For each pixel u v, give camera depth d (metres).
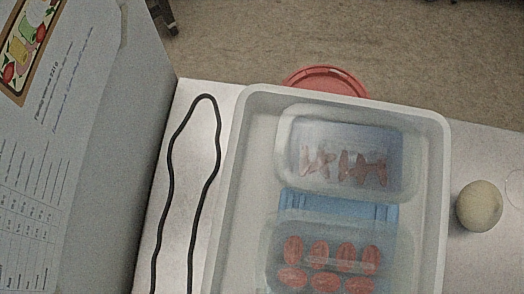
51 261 0.302
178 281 0.513
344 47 1.664
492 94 1.597
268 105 0.576
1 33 0.204
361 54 1.653
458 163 0.564
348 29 1.694
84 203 0.367
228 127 0.583
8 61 0.218
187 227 0.537
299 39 1.676
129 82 0.439
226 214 0.503
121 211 0.466
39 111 0.267
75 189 0.346
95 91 0.354
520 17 1.749
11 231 0.242
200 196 0.546
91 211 0.384
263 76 1.619
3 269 0.231
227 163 0.514
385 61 1.643
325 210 0.513
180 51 1.663
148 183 0.556
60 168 0.309
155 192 0.553
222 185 0.505
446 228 0.484
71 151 0.325
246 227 0.533
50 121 0.284
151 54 0.491
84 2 0.300
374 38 1.680
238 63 1.640
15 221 0.247
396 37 1.684
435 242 0.486
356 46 1.666
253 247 0.525
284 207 0.515
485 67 1.642
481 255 0.518
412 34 1.691
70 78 0.305
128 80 0.435
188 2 1.749
